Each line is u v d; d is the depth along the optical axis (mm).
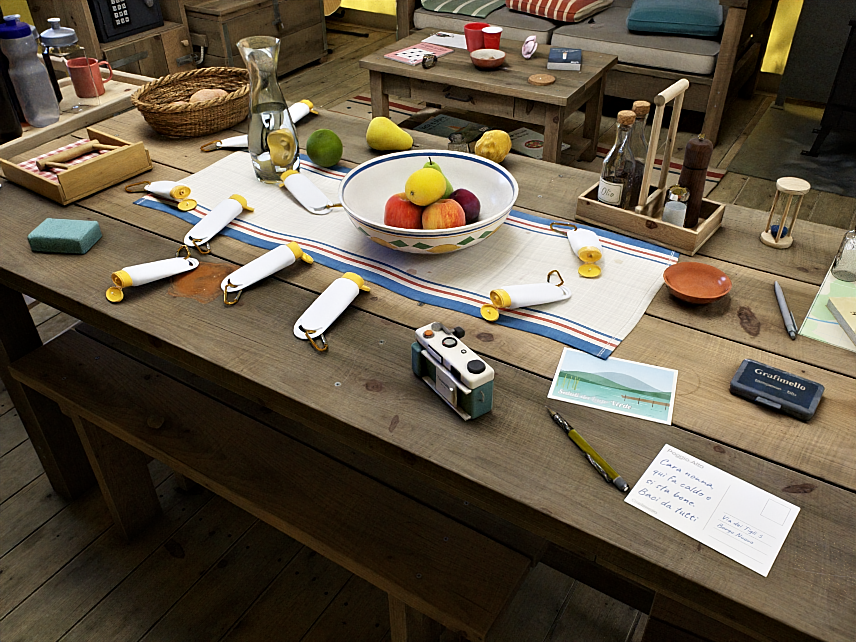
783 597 697
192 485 1791
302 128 1625
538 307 1073
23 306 1492
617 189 1219
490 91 2775
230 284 1114
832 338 1010
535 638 1474
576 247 1147
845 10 3383
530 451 848
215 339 1022
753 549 739
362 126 1631
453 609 1031
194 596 1558
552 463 833
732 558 730
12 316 1478
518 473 822
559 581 1576
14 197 1371
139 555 1640
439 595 1048
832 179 3074
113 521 1716
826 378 944
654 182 3072
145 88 1615
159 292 1116
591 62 2944
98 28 3334
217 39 3712
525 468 828
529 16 3604
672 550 740
